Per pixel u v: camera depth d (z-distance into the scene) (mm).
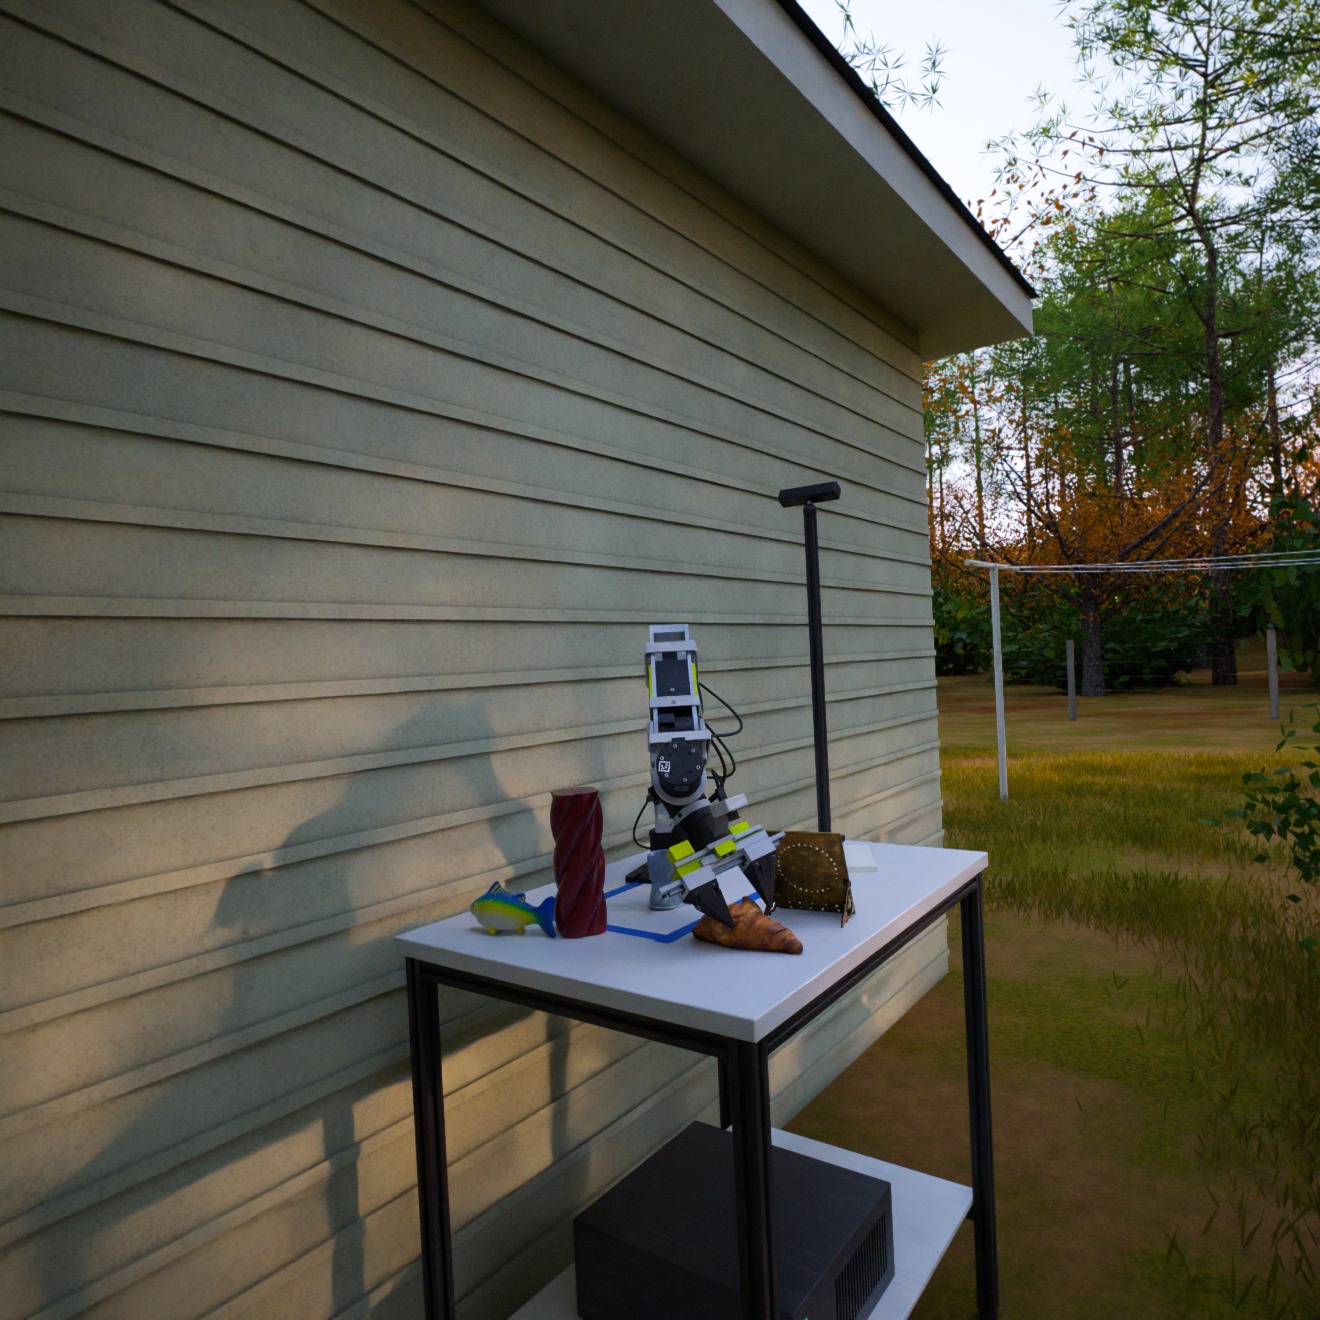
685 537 2051
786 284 2500
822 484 1730
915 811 3144
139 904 1078
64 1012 1003
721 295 2203
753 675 2277
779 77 1822
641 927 1257
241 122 1213
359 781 1333
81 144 1053
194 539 1147
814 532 1747
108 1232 1036
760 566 2326
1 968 962
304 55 1298
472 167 1553
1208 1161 2019
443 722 1465
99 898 1037
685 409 2070
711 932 1159
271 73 1255
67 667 1024
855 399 2857
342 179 1344
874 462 2964
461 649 1502
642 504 1924
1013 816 6162
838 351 2765
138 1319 1058
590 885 1229
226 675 1175
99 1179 1031
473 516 1534
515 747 1585
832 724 2638
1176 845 5062
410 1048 1272
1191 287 23285
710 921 1161
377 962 1347
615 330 1869
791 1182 1428
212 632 1162
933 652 3338
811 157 2125
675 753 1141
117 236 1077
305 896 1256
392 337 1409
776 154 2105
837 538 2710
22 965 978
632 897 1421
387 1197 1346
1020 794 7057
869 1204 1360
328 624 1300
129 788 1067
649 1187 1434
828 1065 2542
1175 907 3848
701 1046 971
